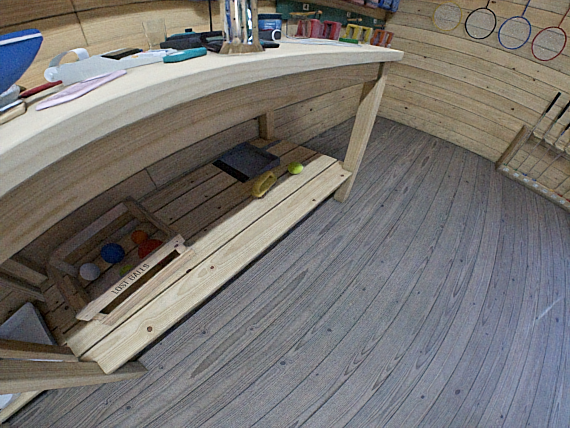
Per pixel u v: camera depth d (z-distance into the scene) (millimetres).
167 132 267
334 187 969
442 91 1550
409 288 892
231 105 318
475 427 414
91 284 608
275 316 818
